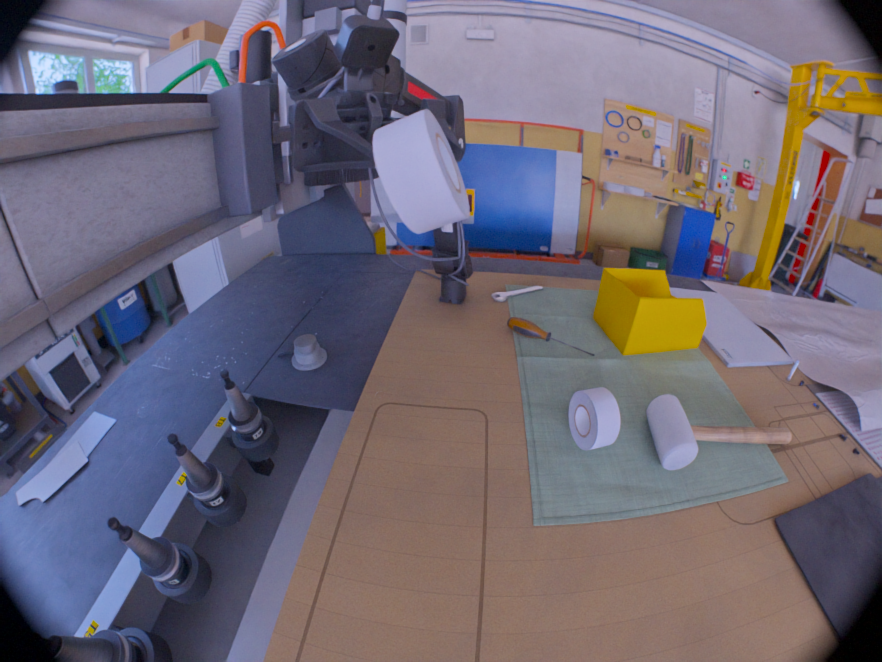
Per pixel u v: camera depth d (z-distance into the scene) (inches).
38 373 41.34
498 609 9.13
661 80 94.83
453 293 29.97
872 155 65.24
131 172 11.23
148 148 11.93
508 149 106.16
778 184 88.69
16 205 5.36
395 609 9.17
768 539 8.56
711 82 88.14
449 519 12.91
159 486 12.56
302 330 27.53
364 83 9.57
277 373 22.34
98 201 9.54
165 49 72.66
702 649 5.73
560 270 39.86
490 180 111.57
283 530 12.18
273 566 10.48
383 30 7.70
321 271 39.53
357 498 13.71
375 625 8.50
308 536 11.67
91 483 11.04
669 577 8.88
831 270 106.89
